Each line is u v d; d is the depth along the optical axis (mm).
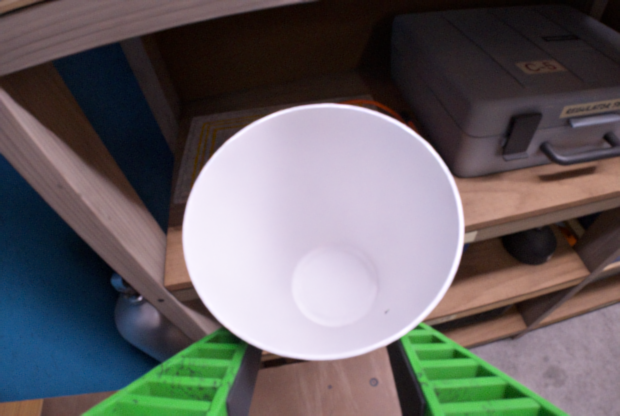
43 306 599
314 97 687
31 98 246
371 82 704
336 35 677
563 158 441
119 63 708
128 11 193
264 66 707
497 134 438
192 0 196
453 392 93
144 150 906
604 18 707
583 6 614
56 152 272
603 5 592
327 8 630
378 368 376
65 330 646
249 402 117
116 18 195
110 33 201
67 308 670
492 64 462
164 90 626
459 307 756
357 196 173
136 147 893
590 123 422
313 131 139
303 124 135
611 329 1136
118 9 191
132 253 384
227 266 138
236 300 127
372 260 217
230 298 123
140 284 435
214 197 131
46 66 271
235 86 732
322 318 211
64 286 677
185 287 461
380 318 147
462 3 652
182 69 678
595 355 1089
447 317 770
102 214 333
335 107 126
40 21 185
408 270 152
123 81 743
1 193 547
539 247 762
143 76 586
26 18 181
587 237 755
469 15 579
